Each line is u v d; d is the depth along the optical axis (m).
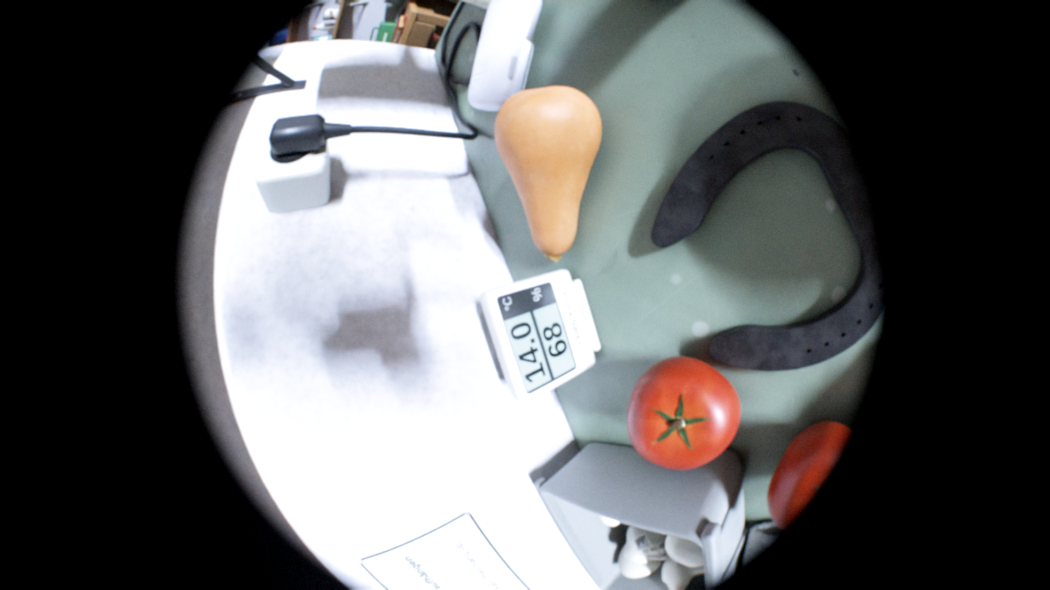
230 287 0.100
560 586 0.147
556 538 0.177
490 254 0.255
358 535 0.094
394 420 0.152
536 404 0.227
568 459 0.223
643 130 0.123
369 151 0.206
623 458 0.160
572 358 0.171
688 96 0.096
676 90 0.099
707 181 0.098
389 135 0.225
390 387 0.160
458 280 0.224
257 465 0.072
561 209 0.150
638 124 0.124
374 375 0.156
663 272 0.136
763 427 0.092
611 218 0.156
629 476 0.136
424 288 0.203
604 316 0.177
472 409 0.190
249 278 0.113
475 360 0.208
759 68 0.059
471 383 0.198
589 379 0.201
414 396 0.168
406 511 0.126
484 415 0.194
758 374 0.097
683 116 0.102
